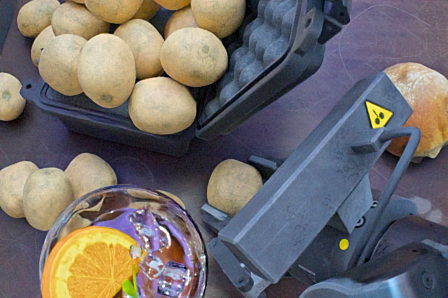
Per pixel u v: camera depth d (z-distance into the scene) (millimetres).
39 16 394
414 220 214
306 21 193
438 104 362
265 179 388
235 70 279
